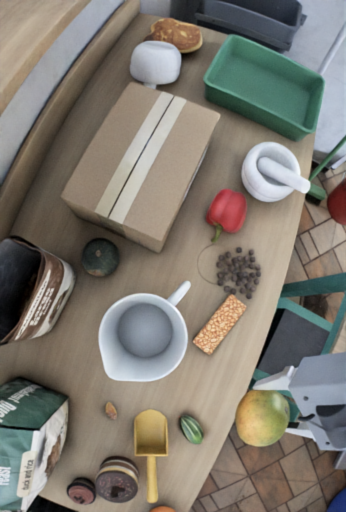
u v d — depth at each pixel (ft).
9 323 1.674
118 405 1.888
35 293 1.347
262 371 4.229
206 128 1.760
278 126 2.131
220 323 1.952
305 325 4.026
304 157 2.219
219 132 2.206
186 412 1.902
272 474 4.415
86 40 1.963
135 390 1.910
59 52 1.721
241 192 2.141
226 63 2.310
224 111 2.239
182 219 2.090
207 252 2.066
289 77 2.275
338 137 4.170
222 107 2.244
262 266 2.071
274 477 4.405
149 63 1.921
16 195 1.921
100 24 2.010
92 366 1.919
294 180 1.739
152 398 1.907
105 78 2.241
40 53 0.693
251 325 2.009
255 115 2.139
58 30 0.704
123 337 1.946
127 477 1.578
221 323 1.952
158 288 2.016
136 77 2.053
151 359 1.851
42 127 1.883
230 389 1.938
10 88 0.654
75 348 1.930
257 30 2.283
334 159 4.760
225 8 2.142
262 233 2.105
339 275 2.507
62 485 1.758
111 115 1.745
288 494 4.344
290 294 3.614
